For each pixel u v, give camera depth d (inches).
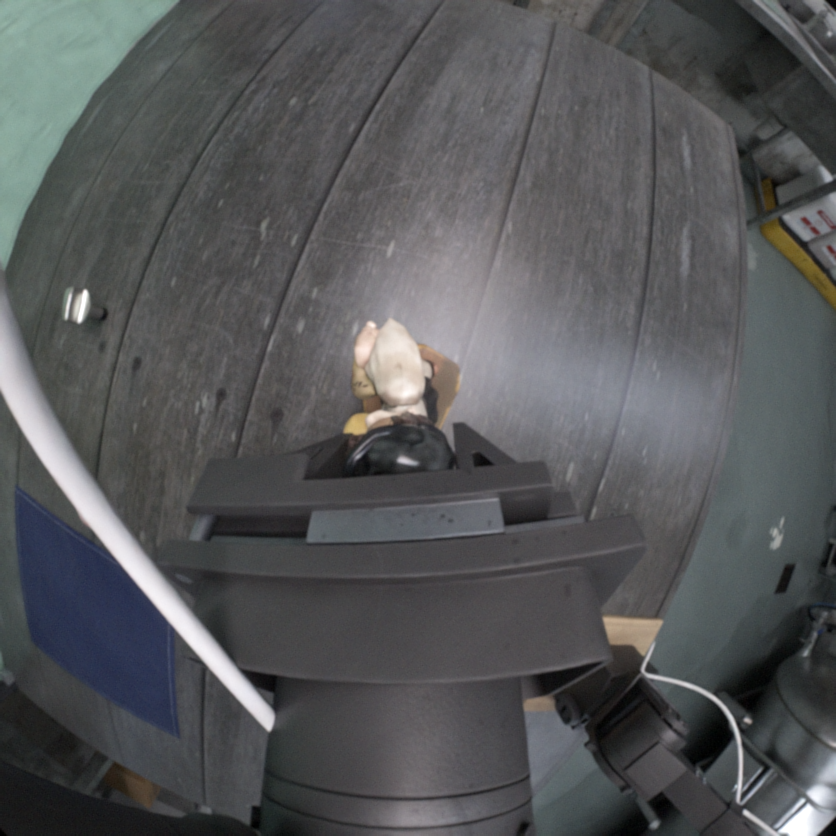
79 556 12.69
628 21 26.27
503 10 12.85
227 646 2.01
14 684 12.02
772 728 25.98
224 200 12.65
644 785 6.12
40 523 12.44
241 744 13.55
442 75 12.92
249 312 12.94
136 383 12.73
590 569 2.29
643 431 14.02
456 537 2.56
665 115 13.65
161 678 13.14
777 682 33.52
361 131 12.87
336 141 12.83
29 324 12.08
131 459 12.82
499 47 12.98
